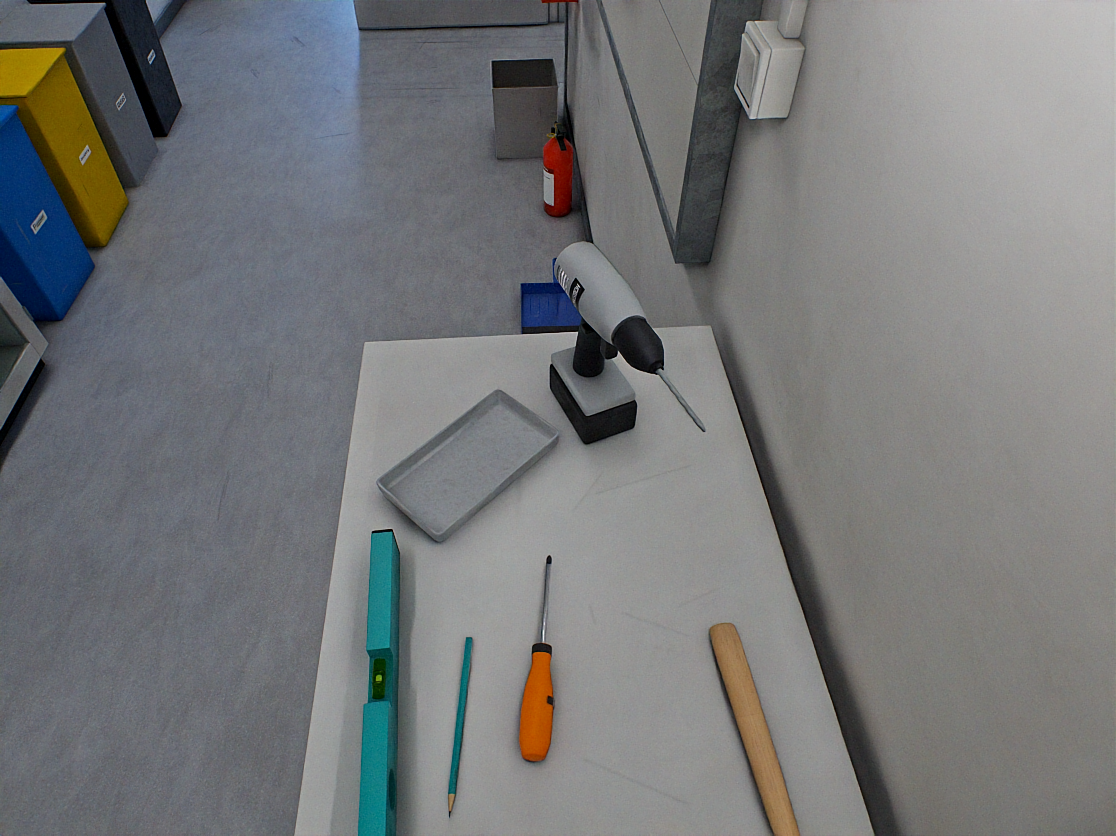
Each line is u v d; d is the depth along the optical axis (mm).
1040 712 432
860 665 664
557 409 925
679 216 1037
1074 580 399
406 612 741
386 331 2347
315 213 2786
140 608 1710
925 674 555
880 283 591
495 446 880
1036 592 430
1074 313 389
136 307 2420
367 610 743
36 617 1694
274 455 2011
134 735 1521
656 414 920
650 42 1188
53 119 2350
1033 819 443
